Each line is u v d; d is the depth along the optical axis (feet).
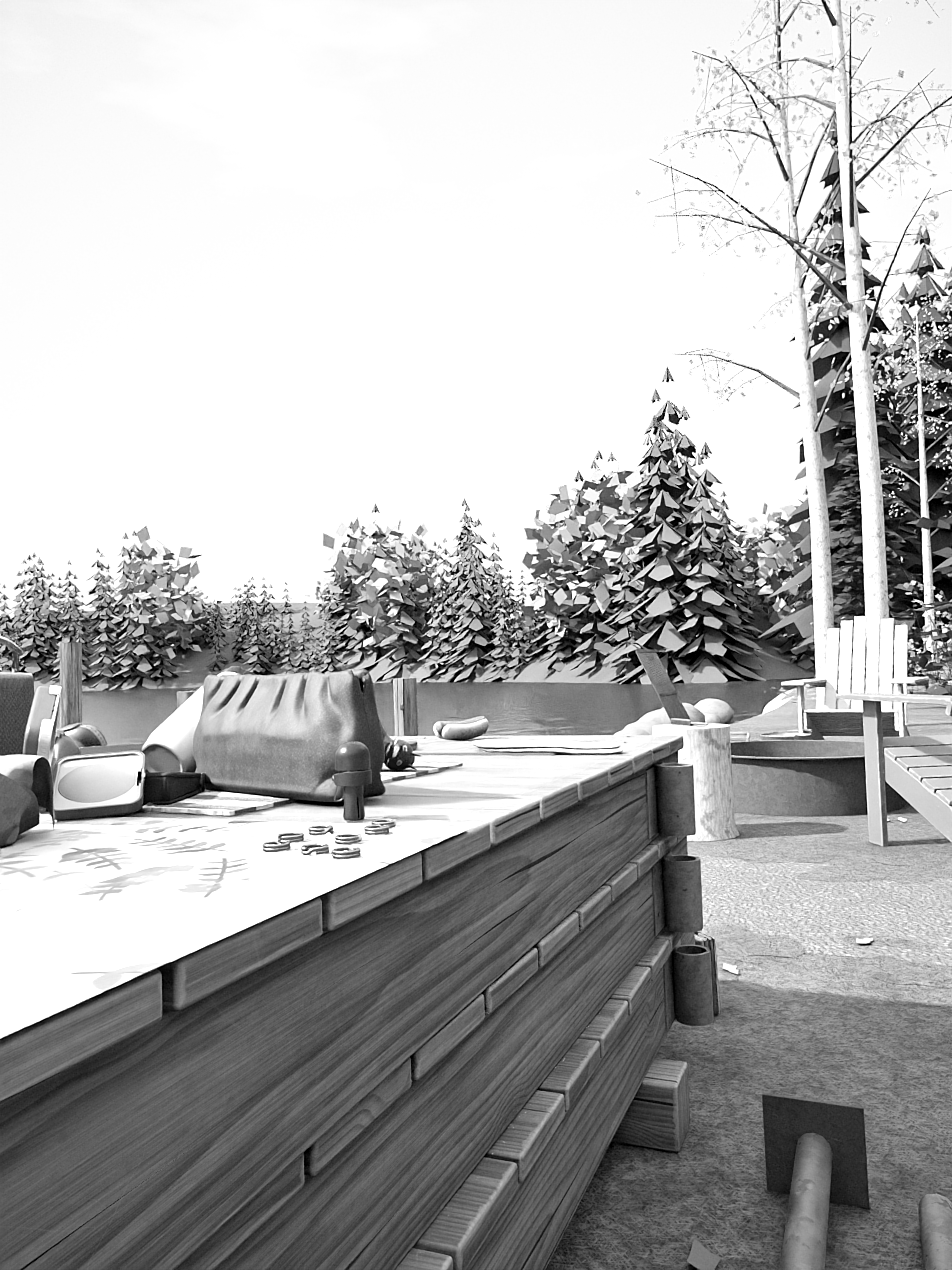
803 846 11.488
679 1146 4.418
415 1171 2.445
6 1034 1.212
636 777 4.784
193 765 3.860
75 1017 1.323
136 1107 1.476
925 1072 5.213
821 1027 5.868
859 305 31.406
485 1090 2.873
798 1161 3.850
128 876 2.145
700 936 6.167
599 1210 3.984
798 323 39.464
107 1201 1.416
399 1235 2.356
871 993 6.436
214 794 3.489
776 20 32.310
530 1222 3.005
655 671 15.941
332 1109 1.999
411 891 2.382
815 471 39.322
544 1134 3.052
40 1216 1.305
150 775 3.255
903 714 17.739
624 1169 4.295
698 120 38.128
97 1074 1.405
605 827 4.175
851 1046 5.575
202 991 1.572
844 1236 3.773
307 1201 2.003
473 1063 2.801
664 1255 3.677
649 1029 4.645
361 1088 2.114
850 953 7.298
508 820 2.943
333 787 3.155
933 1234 3.533
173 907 1.841
